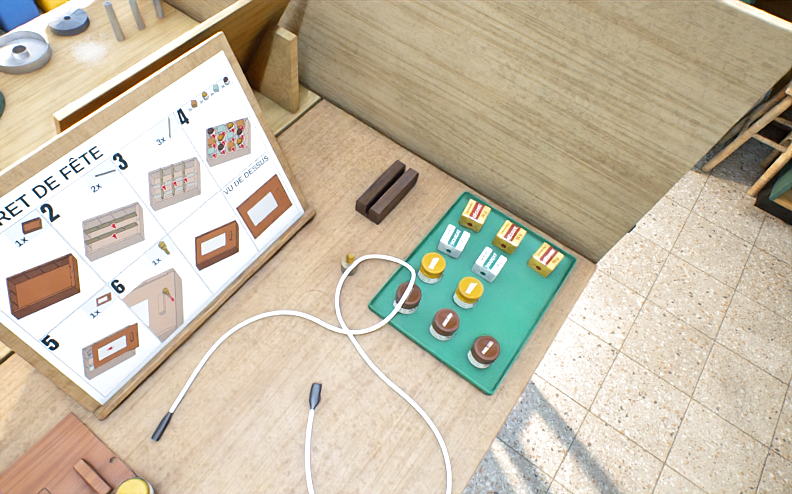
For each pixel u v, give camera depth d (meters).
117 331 0.694
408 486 0.695
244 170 0.780
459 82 0.824
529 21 0.682
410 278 0.855
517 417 1.604
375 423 0.734
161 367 0.754
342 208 0.924
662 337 1.782
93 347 0.675
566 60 0.687
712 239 2.018
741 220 2.077
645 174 0.729
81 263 0.637
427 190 0.959
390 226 0.911
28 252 0.591
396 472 0.703
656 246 1.981
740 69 0.568
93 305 0.661
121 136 0.635
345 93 1.020
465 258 0.883
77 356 0.663
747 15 0.531
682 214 2.071
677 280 1.908
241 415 0.727
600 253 0.887
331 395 0.750
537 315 0.836
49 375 0.643
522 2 0.670
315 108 1.047
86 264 0.642
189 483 0.678
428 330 0.810
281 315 0.809
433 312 0.826
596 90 0.689
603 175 0.774
